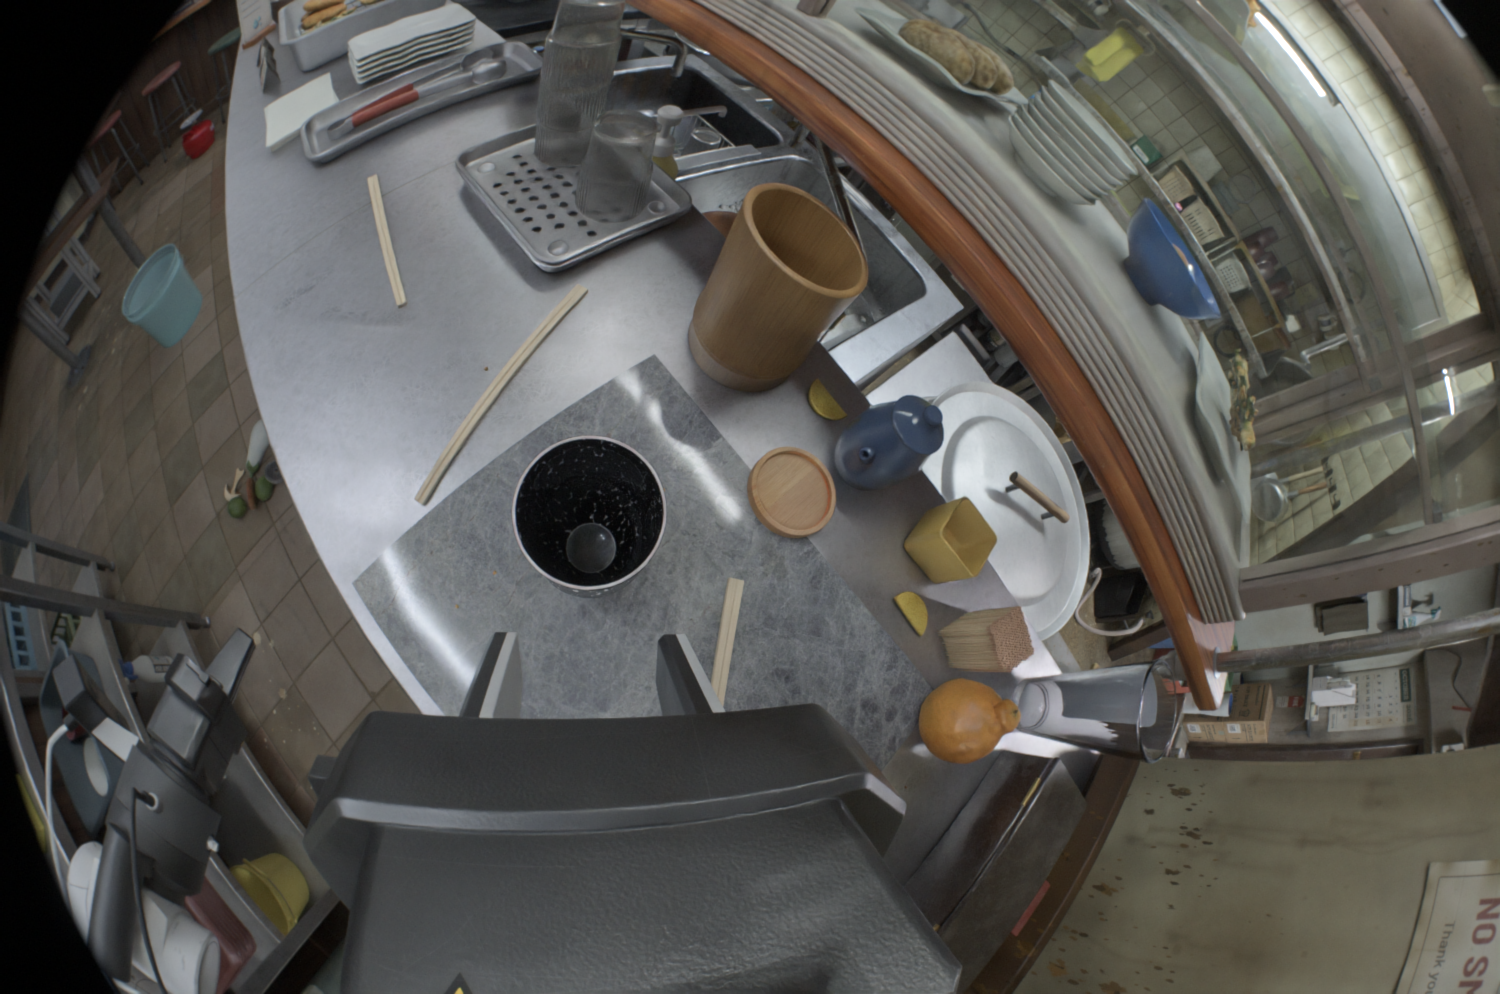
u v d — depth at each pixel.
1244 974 0.149
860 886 0.055
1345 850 0.152
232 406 0.631
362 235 0.218
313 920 0.349
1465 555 0.089
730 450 0.339
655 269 0.340
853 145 0.230
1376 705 1.173
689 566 0.310
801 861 0.059
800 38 0.199
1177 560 0.291
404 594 0.219
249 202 0.138
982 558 0.373
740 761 0.074
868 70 0.199
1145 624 1.920
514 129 0.294
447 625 0.230
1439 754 0.110
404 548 0.224
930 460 0.708
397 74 0.219
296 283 0.185
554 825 0.052
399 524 0.225
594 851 0.051
